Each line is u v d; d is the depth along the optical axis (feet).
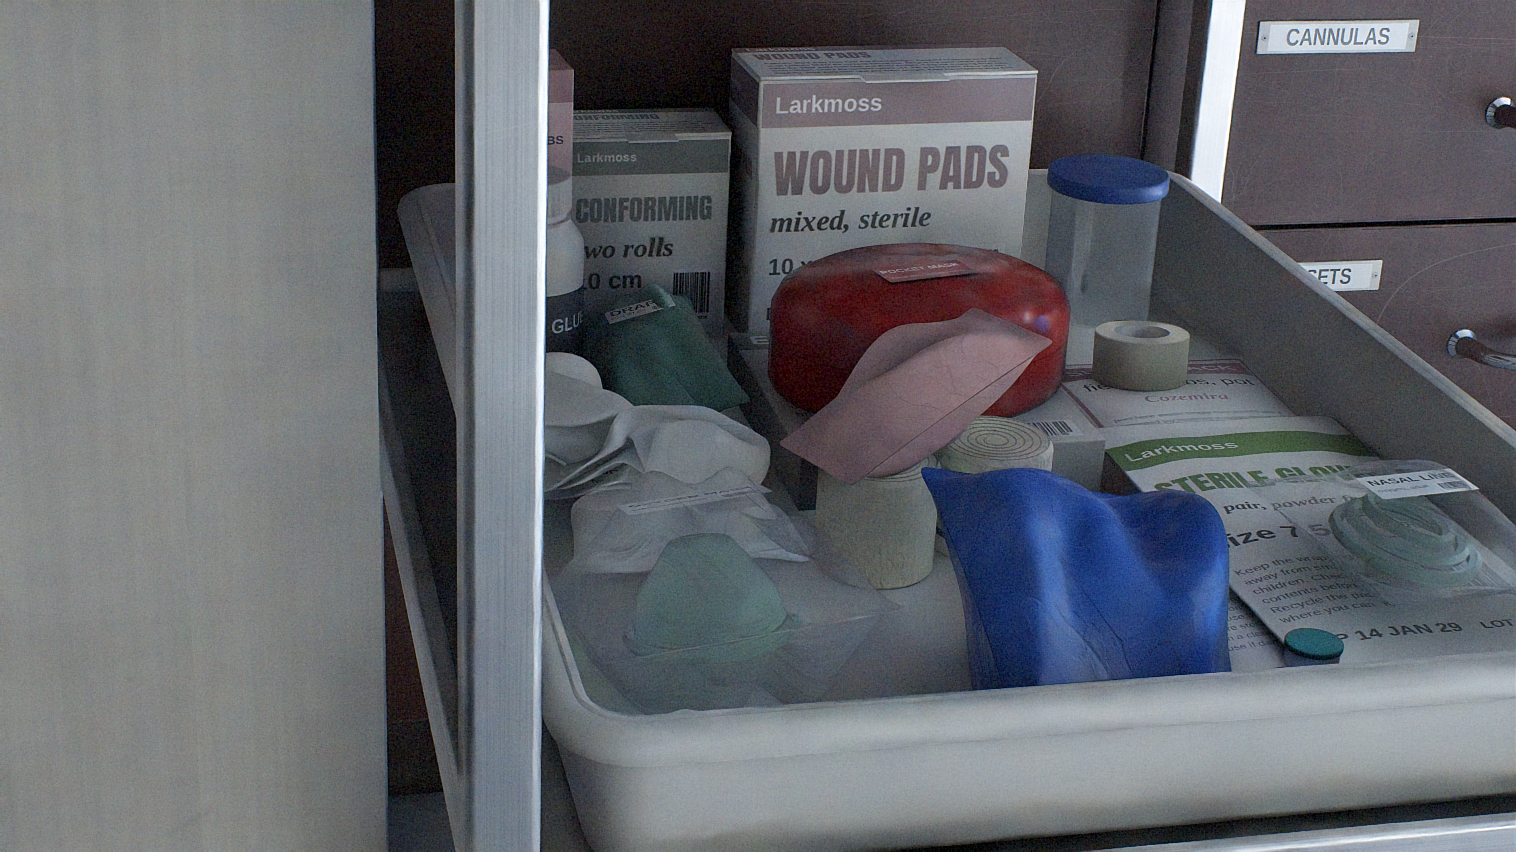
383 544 4.578
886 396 3.270
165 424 2.424
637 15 4.464
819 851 2.716
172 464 2.442
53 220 2.319
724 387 3.679
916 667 3.140
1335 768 2.830
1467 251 5.064
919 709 2.628
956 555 2.968
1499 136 4.975
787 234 4.117
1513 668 2.787
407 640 4.856
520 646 2.389
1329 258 4.996
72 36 2.256
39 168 2.297
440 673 3.015
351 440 2.476
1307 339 4.002
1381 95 4.876
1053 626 2.815
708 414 3.444
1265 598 3.237
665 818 2.645
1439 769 2.867
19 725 2.515
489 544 2.338
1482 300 5.119
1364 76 4.851
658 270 4.142
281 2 2.288
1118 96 4.746
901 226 4.167
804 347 3.612
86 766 2.551
